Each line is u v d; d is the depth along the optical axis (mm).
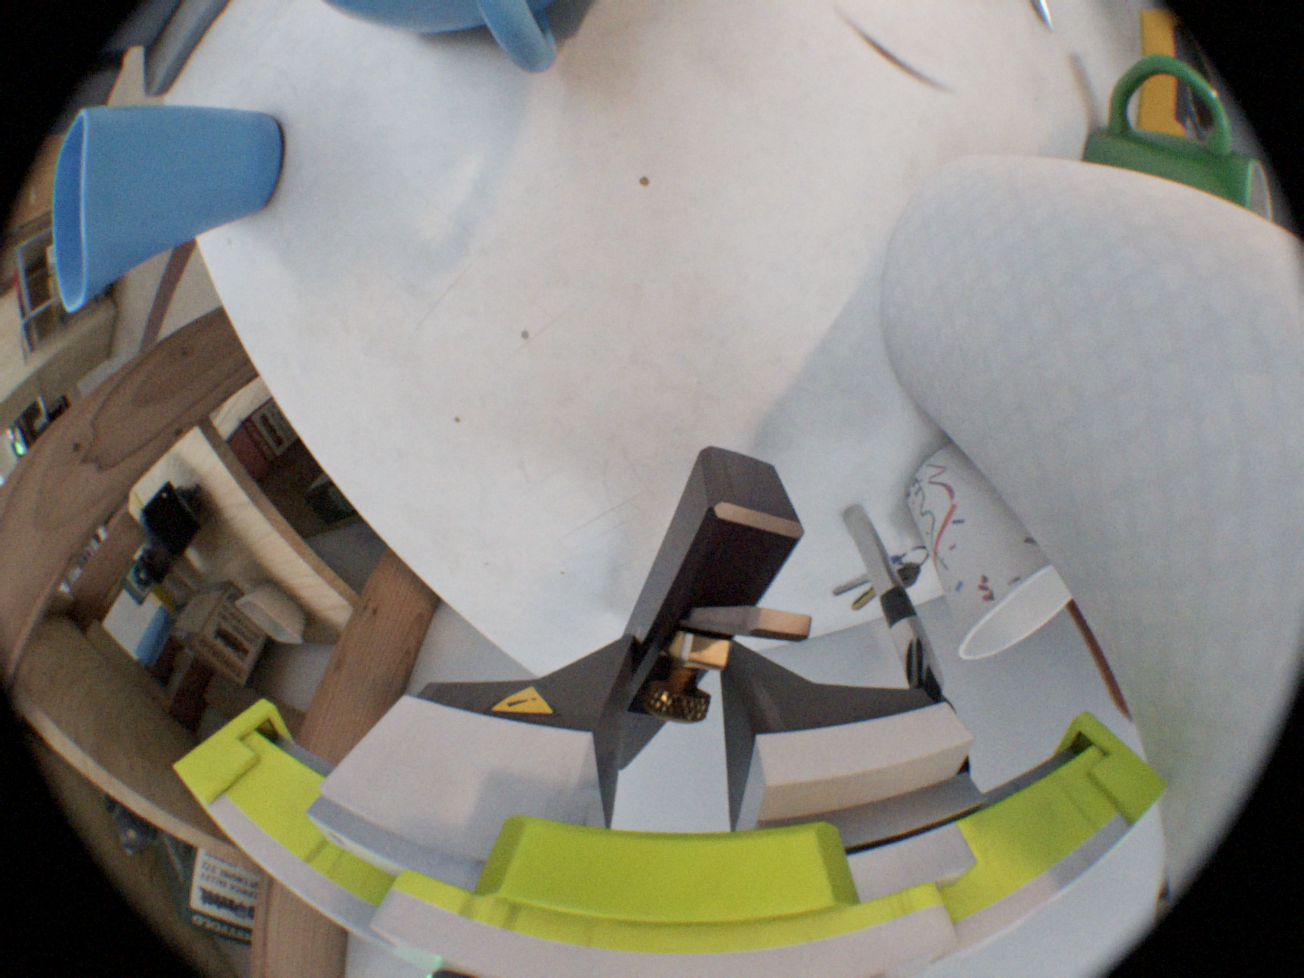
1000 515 117
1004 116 70
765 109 89
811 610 244
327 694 254
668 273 125
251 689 375
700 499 90
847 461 170
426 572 228
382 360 142
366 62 66
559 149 99
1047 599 119
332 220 104
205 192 50
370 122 83
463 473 178
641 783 222
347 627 328
